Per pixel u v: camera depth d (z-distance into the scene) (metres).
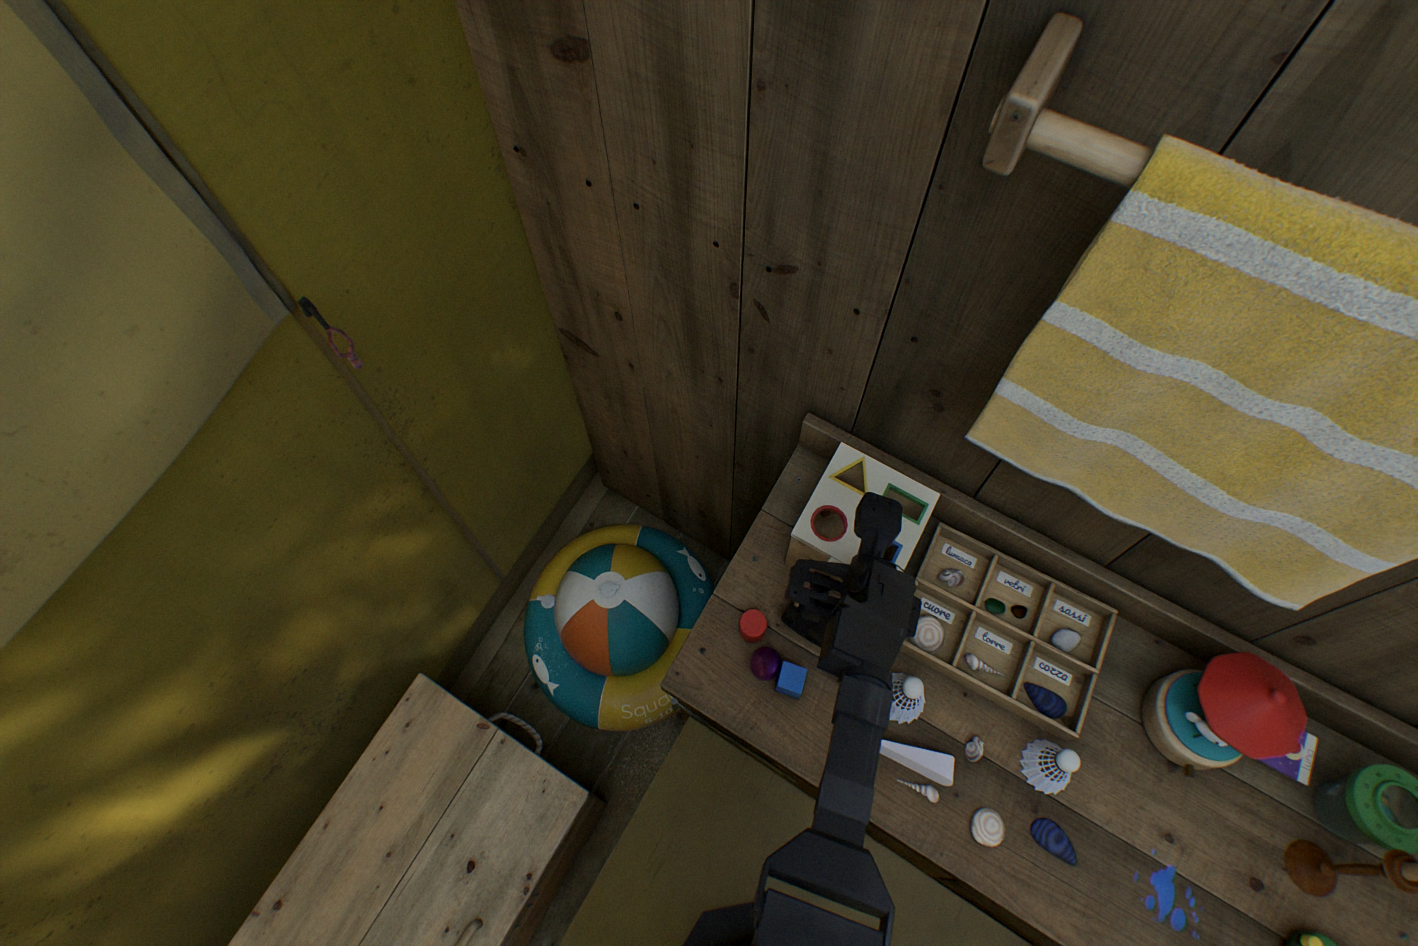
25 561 0.702
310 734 1.319
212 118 0.708
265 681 1.141
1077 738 0.983
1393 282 0.449
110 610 0.843
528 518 1.730
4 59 0.533
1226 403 0.579
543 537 1.843
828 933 0.536
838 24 0.617
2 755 0.811
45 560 0.718
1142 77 0.526
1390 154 0.485
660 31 0.720
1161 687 0.962
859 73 0.641
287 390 0.932
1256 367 0.541
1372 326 0.475
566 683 1.640
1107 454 0.704
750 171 0.800
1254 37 0.475
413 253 1.019
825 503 1.000
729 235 0.900
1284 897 0.906
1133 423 0.651
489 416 1.381
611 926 0.917
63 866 0.956
